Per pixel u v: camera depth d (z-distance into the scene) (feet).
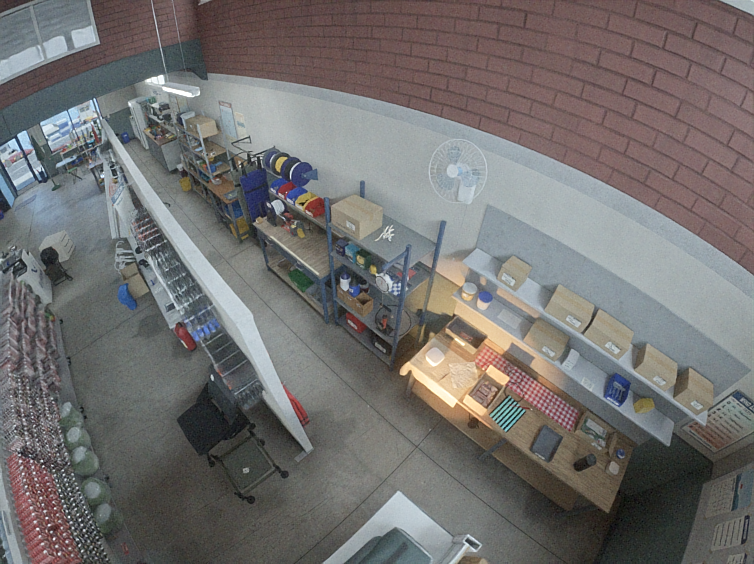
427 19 5.492
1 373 6.344
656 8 2.627
